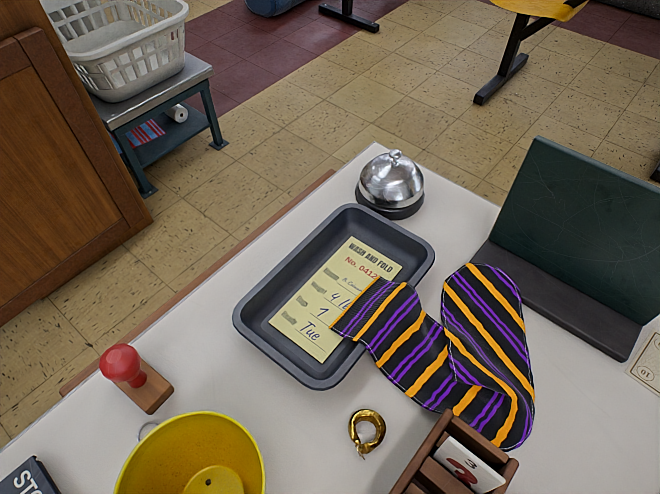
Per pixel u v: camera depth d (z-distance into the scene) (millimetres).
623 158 1940
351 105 2187
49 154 1213
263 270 473
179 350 417
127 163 1747
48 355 1383
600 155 1952
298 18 2748
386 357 401
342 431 372
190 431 328
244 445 326
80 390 394
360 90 2266
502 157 1946
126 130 1581
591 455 360
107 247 1606
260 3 2688
